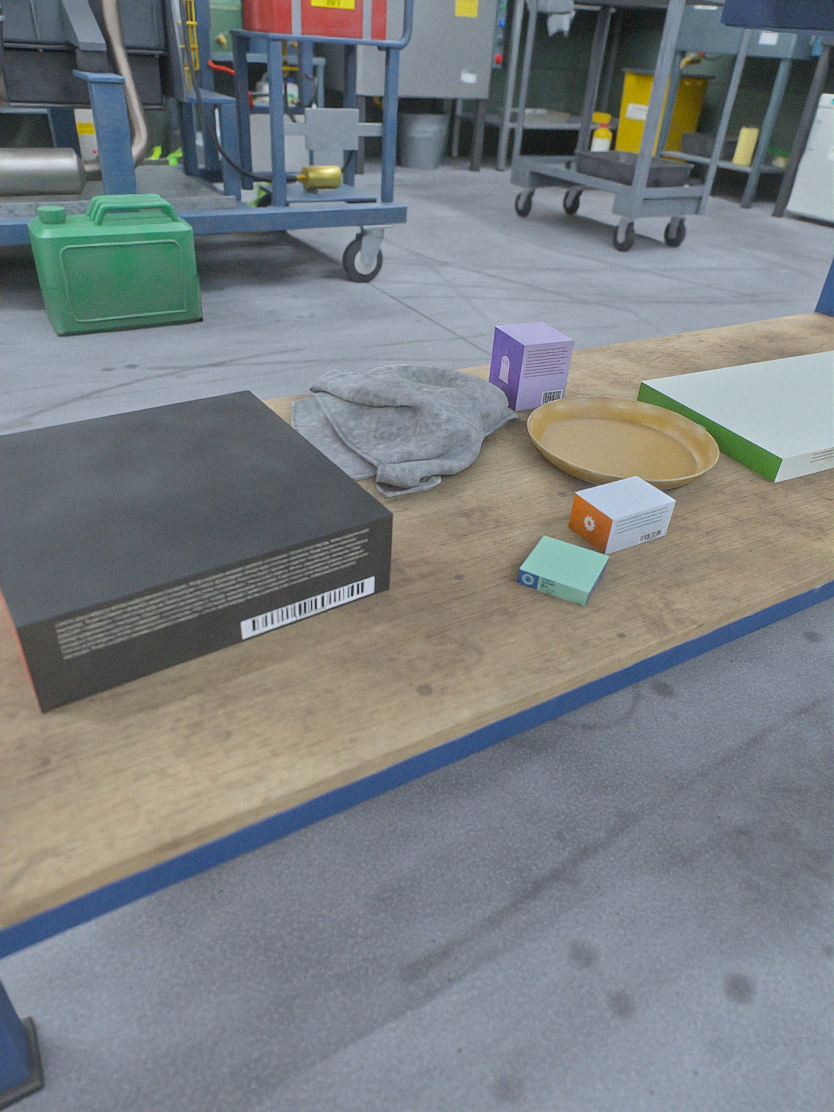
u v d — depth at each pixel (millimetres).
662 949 652
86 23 1767
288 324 1938
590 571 733
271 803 520
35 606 538
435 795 769
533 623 691
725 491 923
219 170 2521
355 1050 573
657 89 2501
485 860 712
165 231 1750
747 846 743
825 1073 580
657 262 2756
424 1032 586
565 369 1077
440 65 3882
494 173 4309
